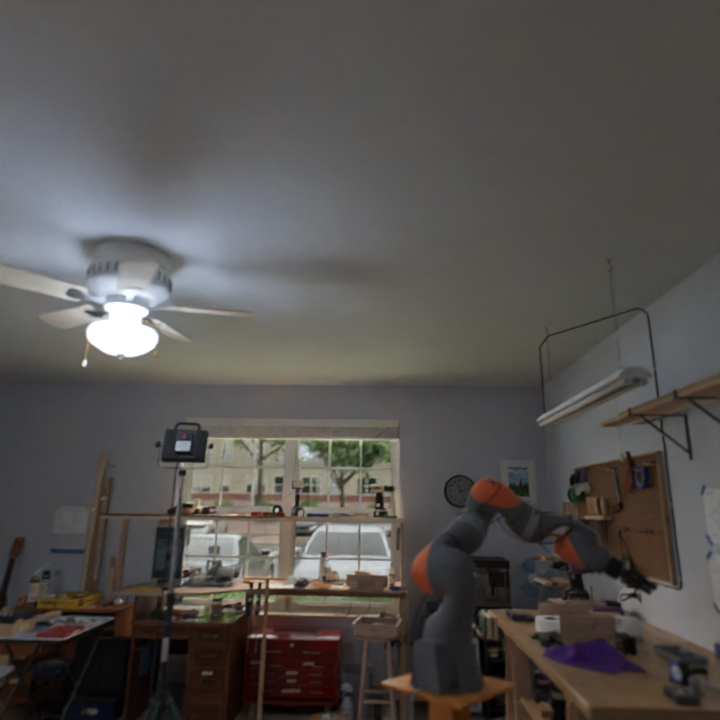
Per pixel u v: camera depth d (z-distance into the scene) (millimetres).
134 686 3737
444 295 2775
